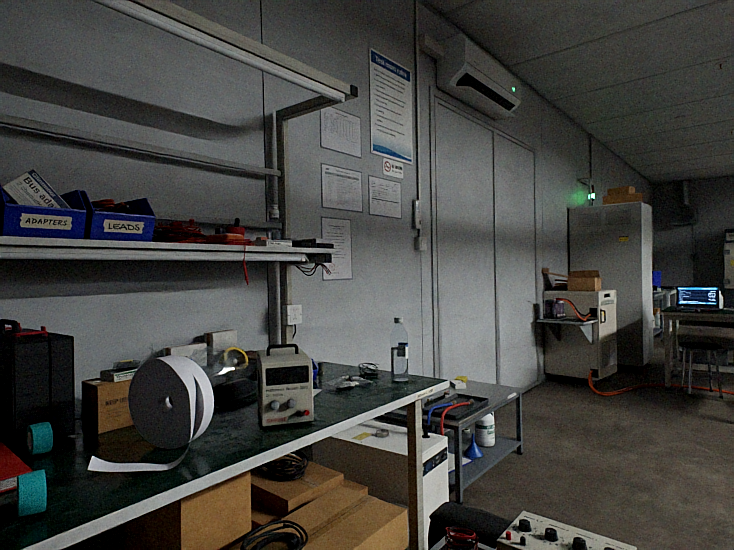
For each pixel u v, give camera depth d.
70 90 1.528
